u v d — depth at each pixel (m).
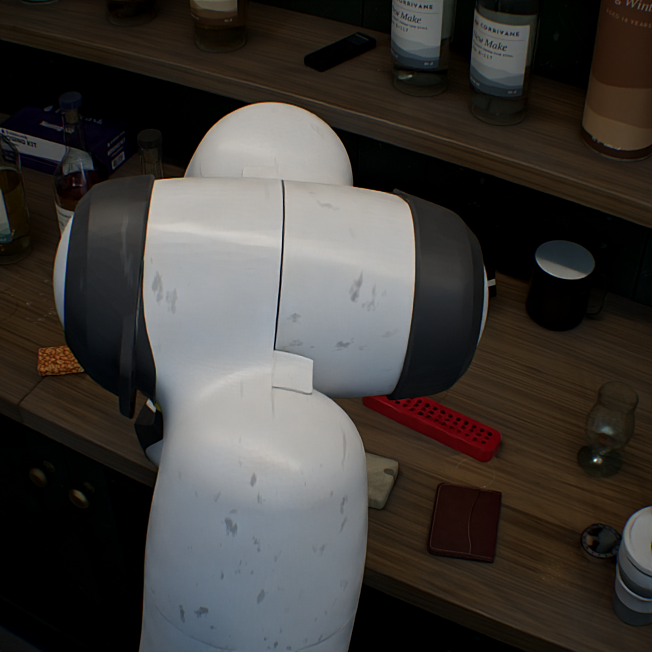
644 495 1.233
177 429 0.484
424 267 0.505
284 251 0.495
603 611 1.113
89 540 1.568
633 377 1.380
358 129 1.281
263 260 0.492
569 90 1.322
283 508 0.456
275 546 0.461
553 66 1.330
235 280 0.490
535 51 1.224
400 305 0.503
